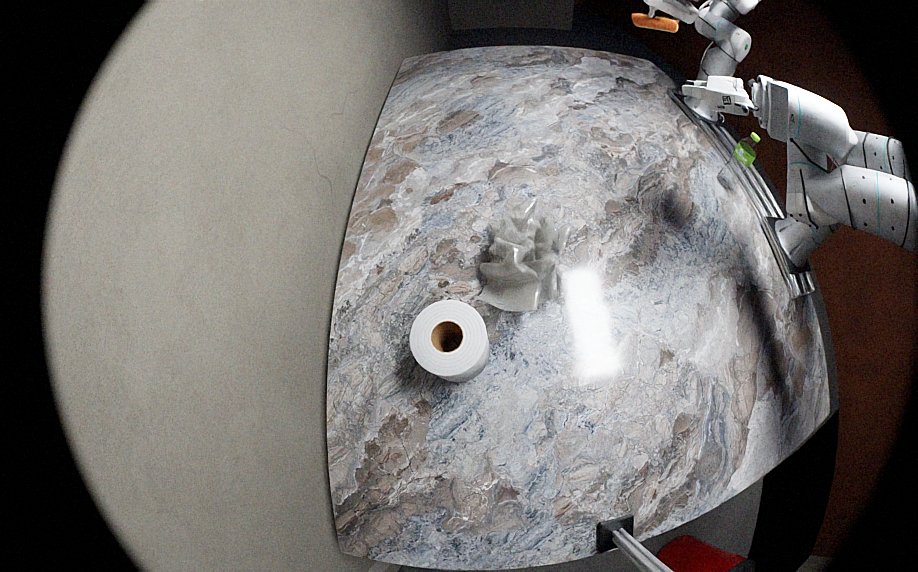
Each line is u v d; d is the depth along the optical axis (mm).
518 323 463
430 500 354
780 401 331
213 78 194
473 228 545
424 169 628
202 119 208
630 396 397
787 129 177
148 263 160
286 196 468
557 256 508
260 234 399
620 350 430
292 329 490
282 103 395
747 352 393
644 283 474
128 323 122
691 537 657
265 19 236
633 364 418
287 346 468
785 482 639
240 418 304
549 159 615
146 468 86
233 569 129
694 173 589
